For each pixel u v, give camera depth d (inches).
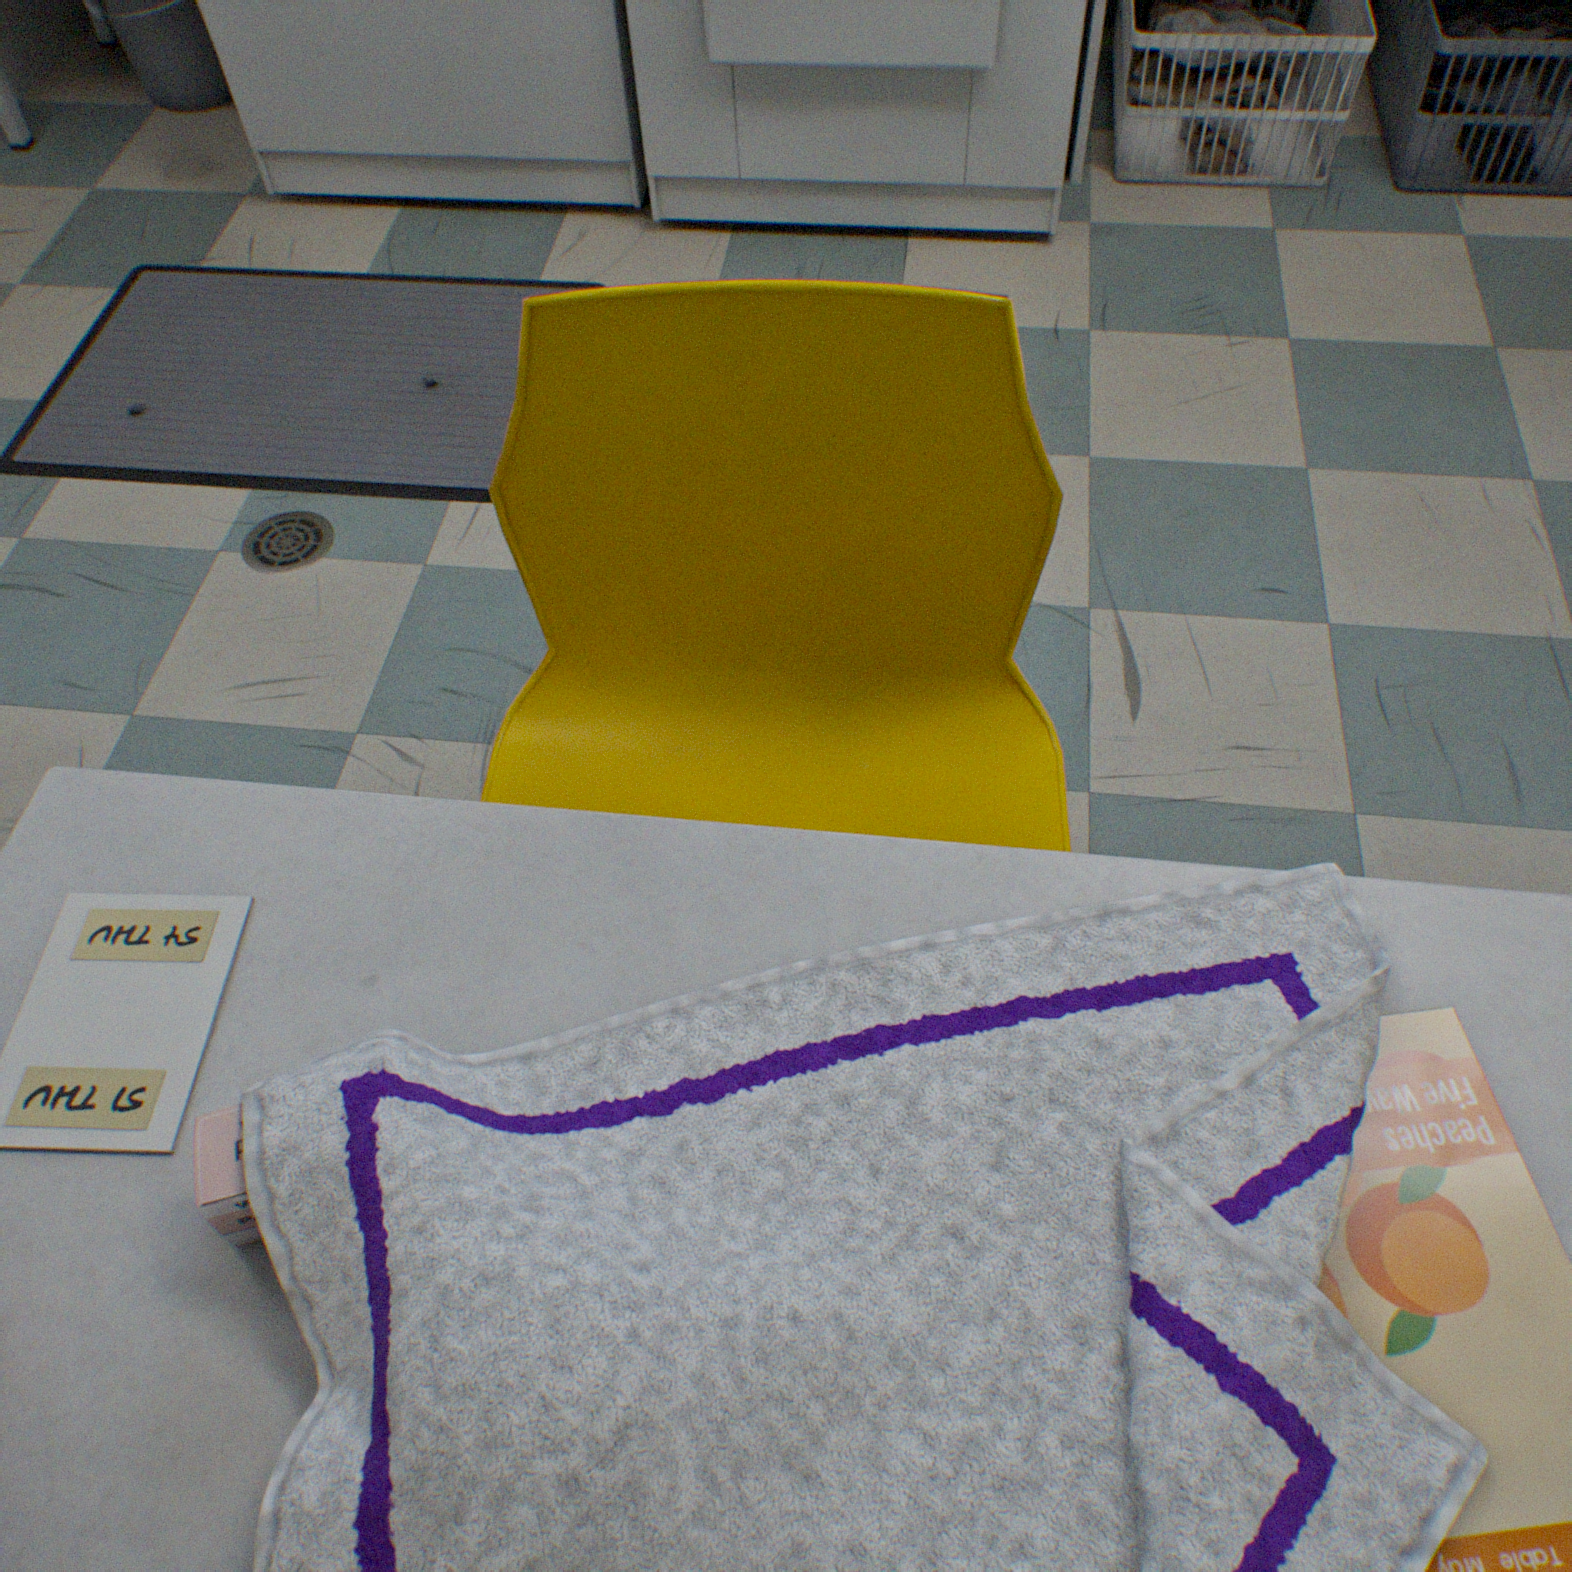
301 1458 20.94
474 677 71.53
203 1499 22.06
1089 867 28.53
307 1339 22.61
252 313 91.41
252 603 75.46
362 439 83.08
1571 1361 22.29
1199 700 68.62
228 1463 22.36
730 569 44.01
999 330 36.86
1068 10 80.21
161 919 28.54
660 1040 26.39
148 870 29.46
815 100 86.31
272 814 30.22
